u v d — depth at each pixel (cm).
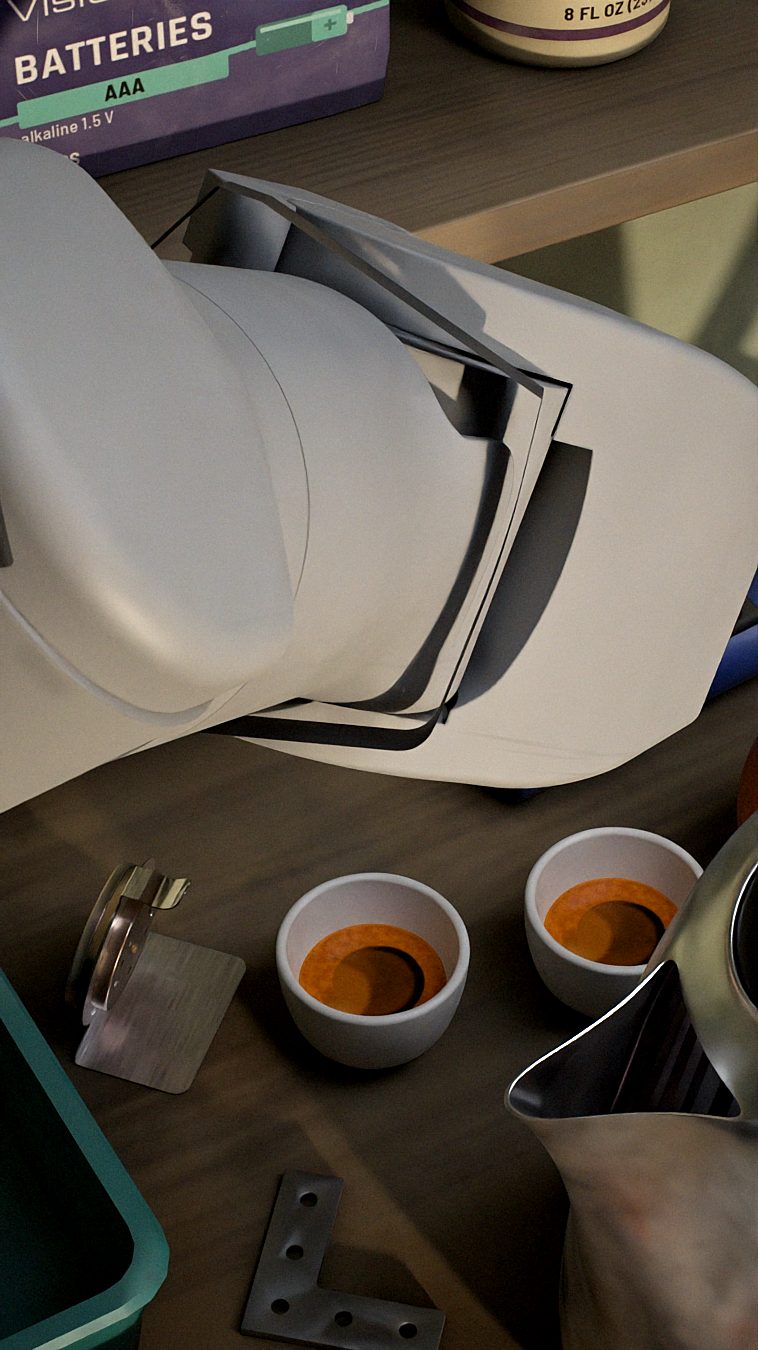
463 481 38.0
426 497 36.4
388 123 65.8
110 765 93.6
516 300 39.8
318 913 84.0
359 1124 82.9
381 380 35.6
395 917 84.8
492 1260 79.3
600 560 42.8
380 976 83.7
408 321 39.5
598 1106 64.8
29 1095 78.4
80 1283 78.4
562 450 42.5
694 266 92.3
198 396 27.5
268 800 92.5
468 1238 79.9
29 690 25.4
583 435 41.5
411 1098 83.6
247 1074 84.2
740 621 93.2
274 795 92.7
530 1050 84.9
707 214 90.8
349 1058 81.9
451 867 90.4
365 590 34.7
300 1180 80.9
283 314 33.8
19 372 24.4
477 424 39.2
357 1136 82.6
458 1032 85.4
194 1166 81.7
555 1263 79.3
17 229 25.5
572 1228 70.3
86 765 27.2
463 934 82.4
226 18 62.4
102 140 63.3
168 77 62.9
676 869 85.1
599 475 42.0
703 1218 61.3
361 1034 80.4
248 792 92.8
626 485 42.5
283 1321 77.3
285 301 34.6
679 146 65.2
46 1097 76.7
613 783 93.1
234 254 39.4
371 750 41.6
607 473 42.1
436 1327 77.2
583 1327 69.7
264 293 34.3
